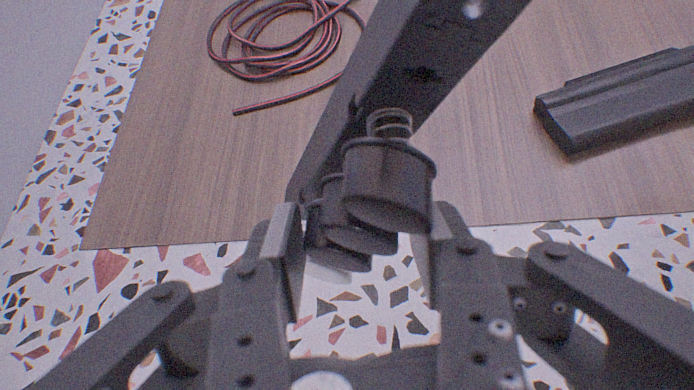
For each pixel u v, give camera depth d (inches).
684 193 12.42
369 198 3.89
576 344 3.59
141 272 14.31
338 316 12.48
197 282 13.78
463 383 2.22
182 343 3.62
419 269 4.96
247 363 2.53
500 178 13.68
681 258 11.63
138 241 14.84
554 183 13.28
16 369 13.33
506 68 15.86
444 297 2.90
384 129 4.48
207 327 3.65
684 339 2.55
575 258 3.47
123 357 2.98
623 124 12.85
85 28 21.37
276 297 3.44
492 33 3.51
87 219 15.81
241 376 2.44
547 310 3.55
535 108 14.44
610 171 13.16
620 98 13.38
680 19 15.64
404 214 3.97
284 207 5.21
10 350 13.70
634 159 13.22
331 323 12.42
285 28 19.11
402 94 4.22
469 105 15.30
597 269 3.30
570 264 3.40
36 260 15.29
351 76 4.75
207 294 3.93
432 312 12.09
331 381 2.61
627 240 12.13
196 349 3.69
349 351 11.95
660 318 2.73
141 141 17.18
